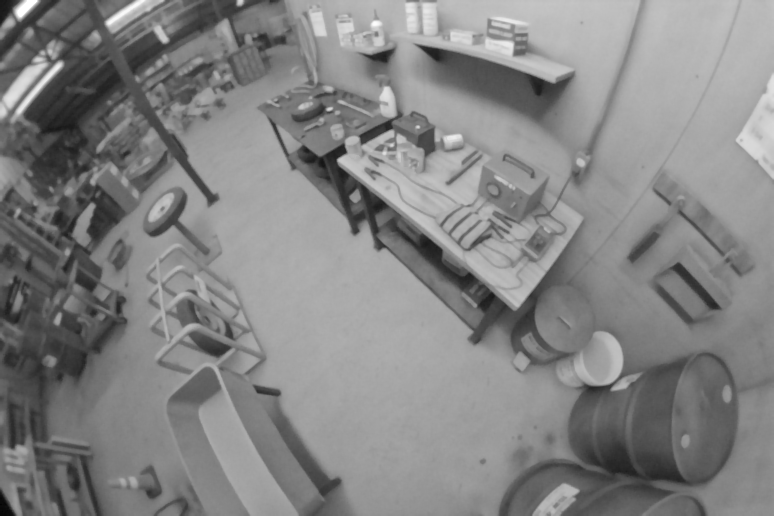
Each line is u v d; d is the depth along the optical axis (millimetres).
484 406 1364
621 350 1169
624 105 562
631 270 895
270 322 1776
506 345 1549
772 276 270
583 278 1191
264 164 2903
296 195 2487
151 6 2691
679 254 603
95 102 4653
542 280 1499
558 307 1148
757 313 348
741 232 366
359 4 1083
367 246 2060
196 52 6989
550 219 996
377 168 1252
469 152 1268
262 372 1573
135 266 2277
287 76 5074
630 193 731
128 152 3935
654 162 582
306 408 1436
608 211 863
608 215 873
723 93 247
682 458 394
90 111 4609
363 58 1440
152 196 3094
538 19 582
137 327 1808
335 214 2282
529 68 611
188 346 1314
